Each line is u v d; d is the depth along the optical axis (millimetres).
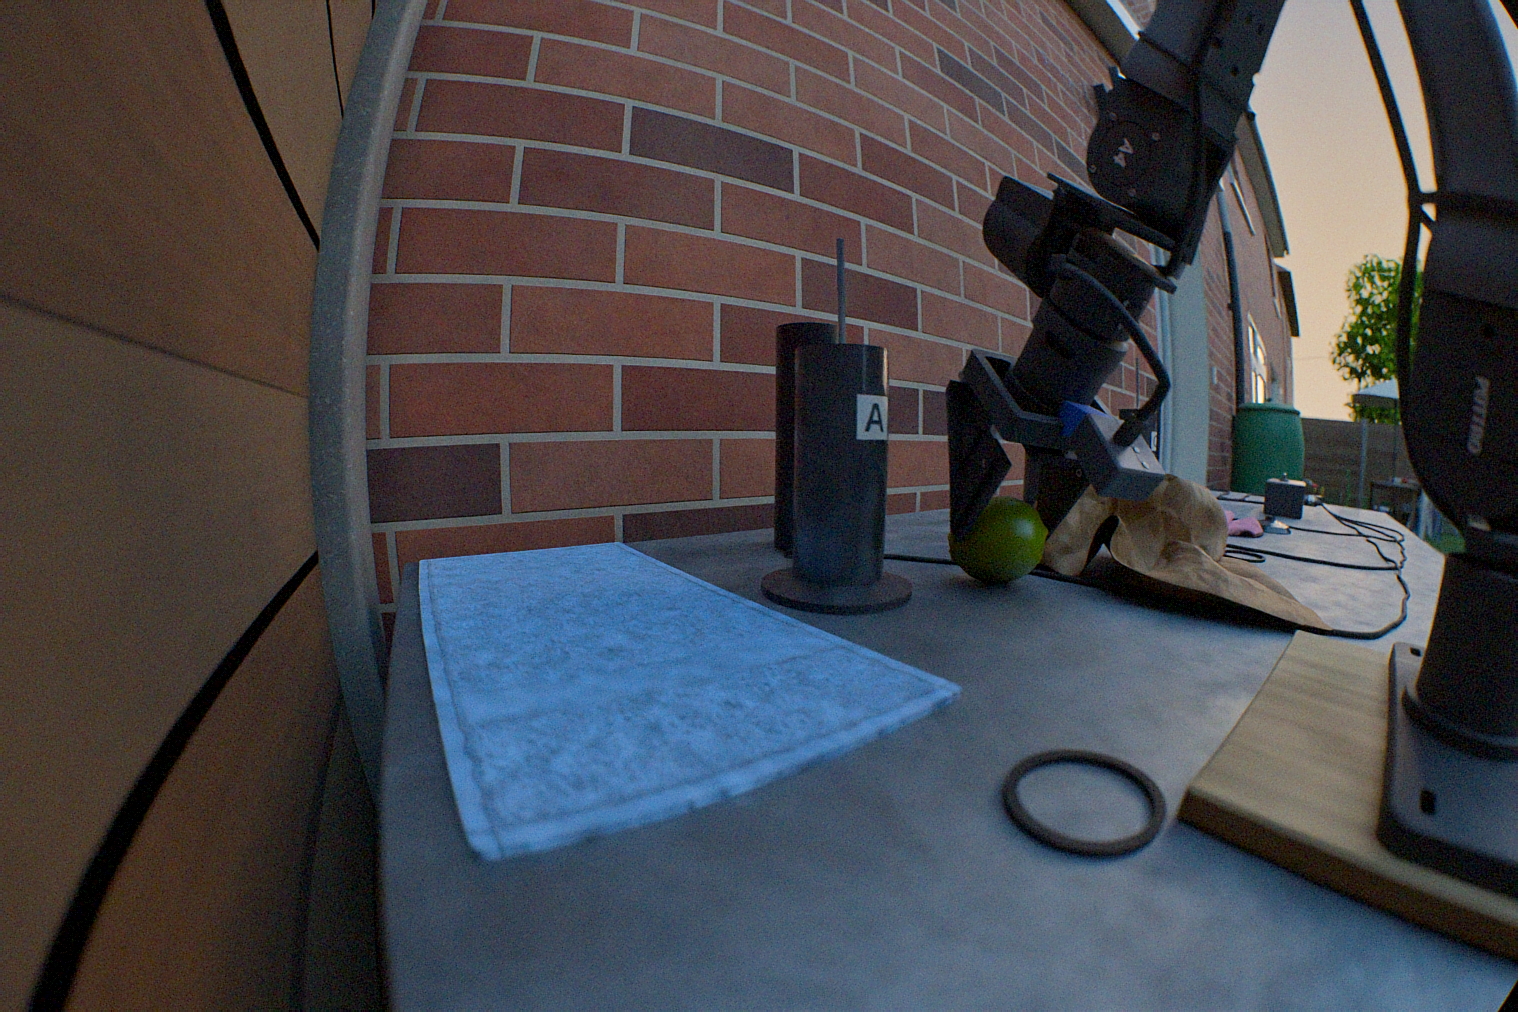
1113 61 1243
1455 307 54
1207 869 82
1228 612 249
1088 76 1093
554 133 455
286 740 189
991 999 68
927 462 778
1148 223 223
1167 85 149
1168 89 149
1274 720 119
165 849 68
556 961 82
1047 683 204
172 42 55
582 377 511
